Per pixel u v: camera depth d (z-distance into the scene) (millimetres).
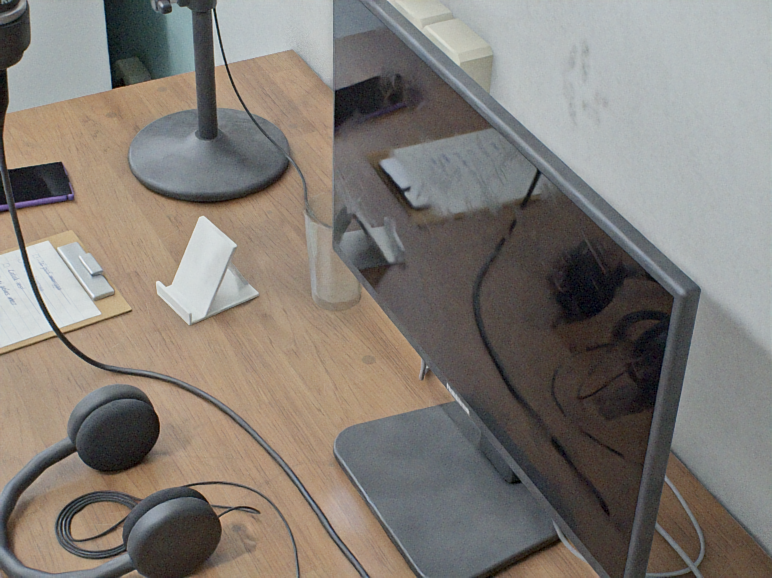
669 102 1266
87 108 1854
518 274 1122
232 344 1507
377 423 1402
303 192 1723
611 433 1061
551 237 1062
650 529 1069
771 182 1173
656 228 1335
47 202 1686
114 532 1304
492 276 1162
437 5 1582
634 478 1049
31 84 2299
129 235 1648
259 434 1406
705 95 1219
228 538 1303
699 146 1245
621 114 1336
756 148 1178
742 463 1313
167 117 1814
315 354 1499
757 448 1286
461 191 1171
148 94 1884
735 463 1323
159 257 1618
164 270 1600
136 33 2646
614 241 988
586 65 1366
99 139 1799
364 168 1332
